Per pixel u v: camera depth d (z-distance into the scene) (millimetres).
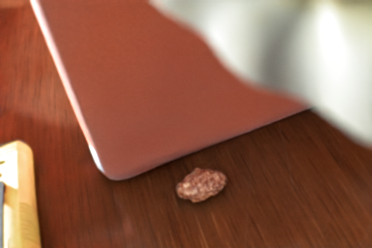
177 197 182
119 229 172
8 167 178
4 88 261
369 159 185
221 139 198
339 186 176
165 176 191
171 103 167
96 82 139
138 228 171
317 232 161
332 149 193
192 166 194
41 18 118
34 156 210
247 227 167
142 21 129
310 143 197
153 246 164
